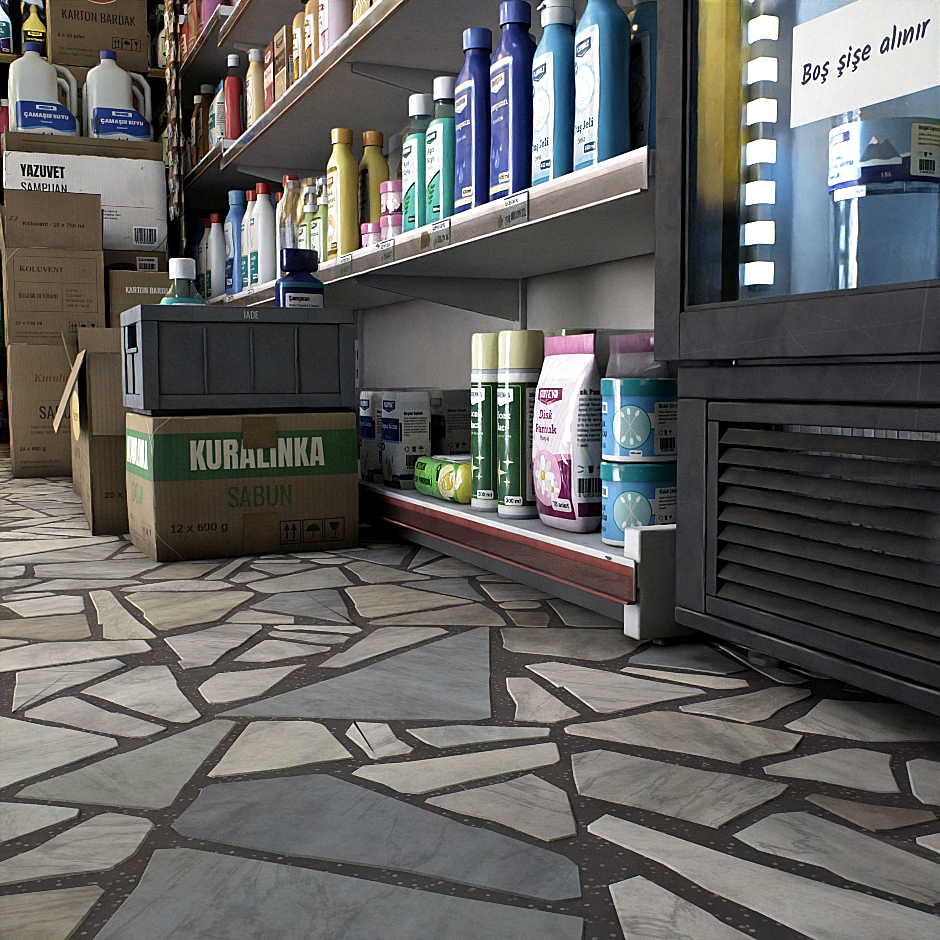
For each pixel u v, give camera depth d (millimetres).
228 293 2924
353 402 1641
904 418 742
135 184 3226
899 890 546
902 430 745
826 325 773
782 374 855
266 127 2307
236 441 1567
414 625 1142
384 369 2782
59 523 1964
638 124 1170
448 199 1540
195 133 3333
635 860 583
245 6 2452
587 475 1202
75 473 2444
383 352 2784
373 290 2268
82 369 1950
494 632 1108
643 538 1024
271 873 568
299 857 589
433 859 583
